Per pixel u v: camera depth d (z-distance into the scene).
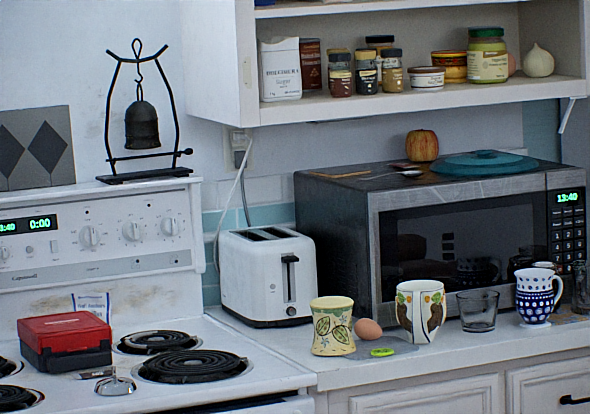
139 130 3.546
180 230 3.631
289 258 3.487
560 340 3.375
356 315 3.515
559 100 4.046
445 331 3.431
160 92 3.650
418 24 3.865
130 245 3.588
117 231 3.577
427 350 3.287
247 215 3.743
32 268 3.507
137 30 3.611
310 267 3.533
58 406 3.019
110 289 3.594
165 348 3.522
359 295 3.492
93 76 3.586
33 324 3.336
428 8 3.869
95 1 3.566
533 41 3.914
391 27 3.839
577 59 3.749
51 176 3.547
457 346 3.305
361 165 3.772
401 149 3.896
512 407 3.382
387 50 3.541
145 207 3.599
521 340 3.338
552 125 4.047
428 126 3.915
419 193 3.430
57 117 3.551
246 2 3.348
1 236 3.480
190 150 3.609
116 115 3.618
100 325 3.294
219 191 3.722
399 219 3.421
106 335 3.292
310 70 3.673
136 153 3.647
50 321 3.356
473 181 3.479
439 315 3.326
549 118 4.041
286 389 3.126
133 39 3.610
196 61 3.577
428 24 3.875
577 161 3.967
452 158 3.679
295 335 3.462
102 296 3.469
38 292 3.532
